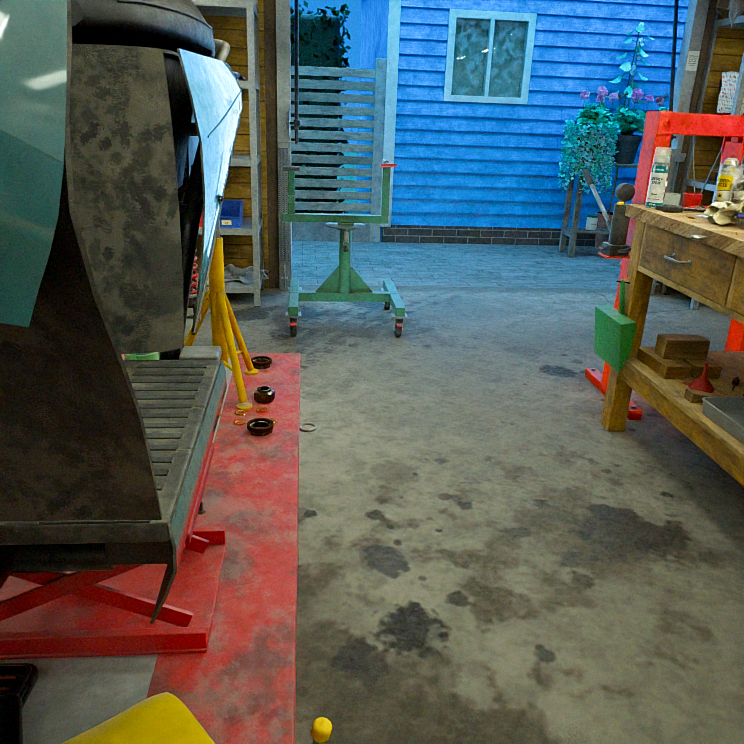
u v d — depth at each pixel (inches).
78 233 13.72
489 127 228.76
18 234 12.04
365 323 150.67
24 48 12.02
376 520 79.50
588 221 227.47
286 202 166.73
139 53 31.70
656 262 89.33
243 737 29.02
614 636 63.17
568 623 64.58
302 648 60.43
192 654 33.27
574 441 100.41
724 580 71.38
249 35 138.31
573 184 226.76
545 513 82.15
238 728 29.43
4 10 11.59
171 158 34.49
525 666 59.38
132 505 22.03
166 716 28.73
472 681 57.62
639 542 77.24
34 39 12.28
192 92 33.95
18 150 11.85
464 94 226.94
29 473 21.16
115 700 30.52
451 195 236.00
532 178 236.67
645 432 104.11
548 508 83.21
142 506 22.03
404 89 222.12
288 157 162.89
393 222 237.53
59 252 14.82
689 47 161.95
